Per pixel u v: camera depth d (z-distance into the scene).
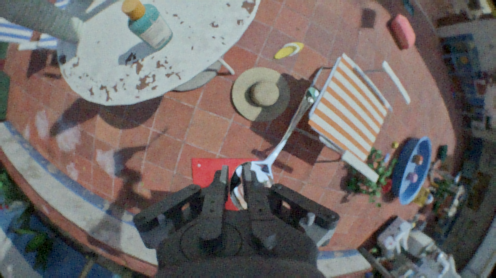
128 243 0.799
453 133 1.834
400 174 1.307
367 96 0.792
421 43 1.209
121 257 0.683
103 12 0.244
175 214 0.095
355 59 1.111
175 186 1.104
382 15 1.060
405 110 1.314
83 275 0.466
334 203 1.354
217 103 1.038
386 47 1.134
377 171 1.157
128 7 0.141
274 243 0.068
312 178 1.251
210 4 0.293
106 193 1.030
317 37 1.036
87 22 0.239
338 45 1.068
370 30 1.077
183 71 0.319
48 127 0.815
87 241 0.630
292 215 0.103
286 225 0.081
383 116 0.840
